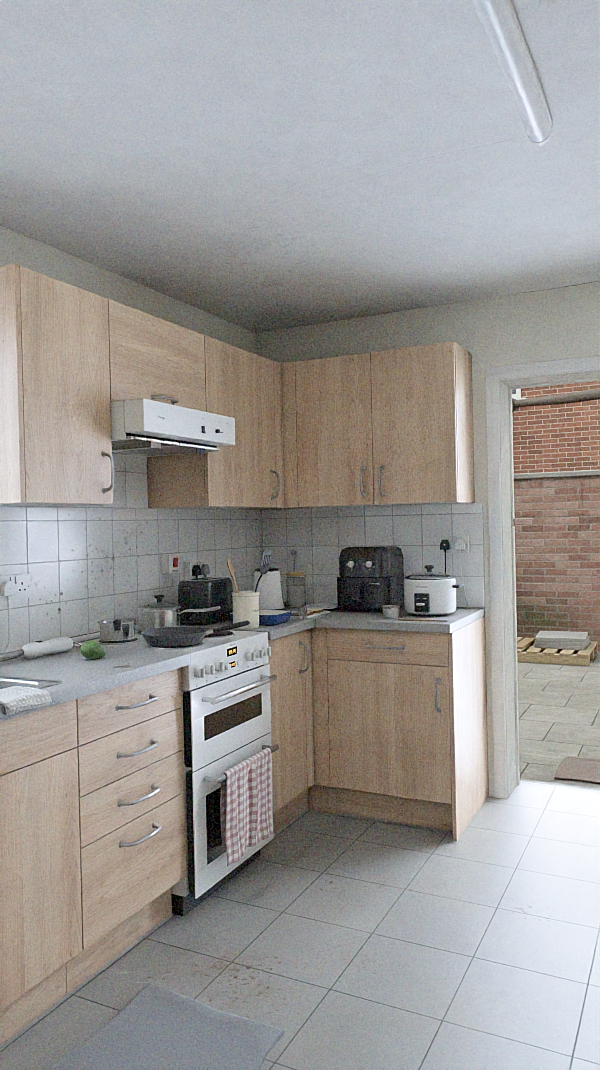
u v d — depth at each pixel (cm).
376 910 264.5
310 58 175.9
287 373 381.1
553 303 354.6
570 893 273.5
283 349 418.2
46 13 158.6
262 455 364.6
